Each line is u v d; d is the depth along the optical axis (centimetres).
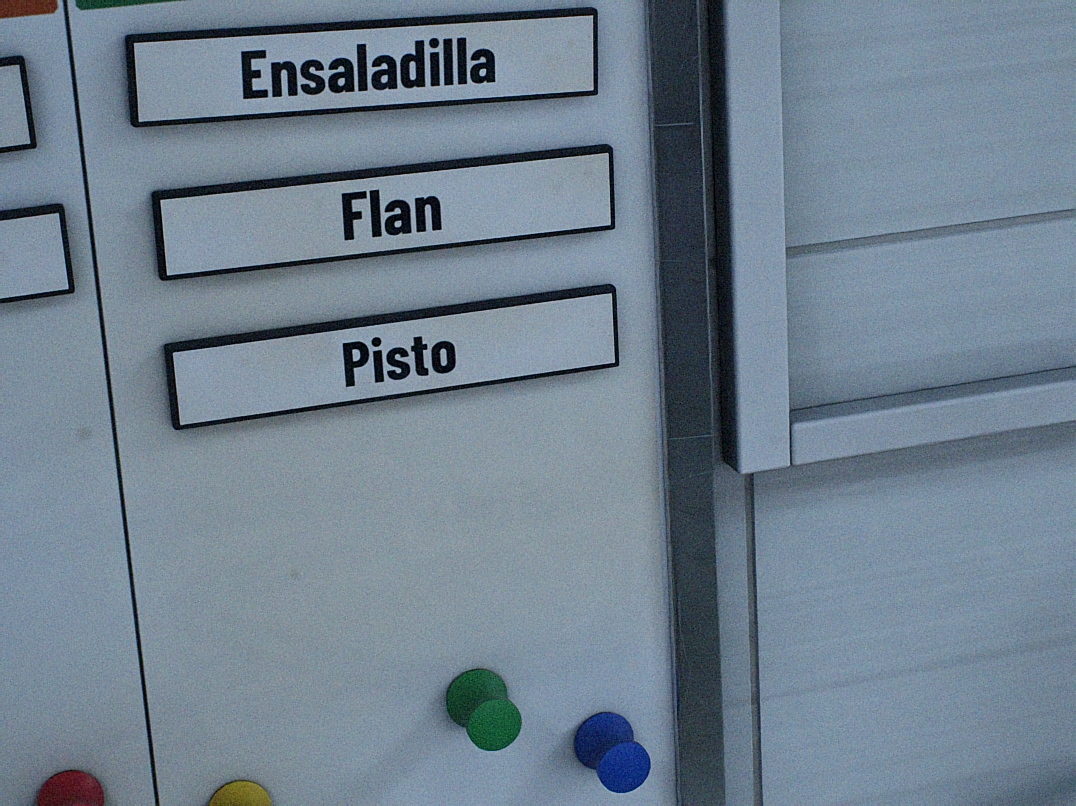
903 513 91.0
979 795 95.7
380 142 79.0
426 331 80.8
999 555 92.8
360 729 84.8
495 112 79.9
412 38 77.8
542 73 79.4
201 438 80.1
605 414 84.2
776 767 92.5
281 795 84.6
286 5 76.8
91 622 80.7
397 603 83.9
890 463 90.2
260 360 79.3
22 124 74.9
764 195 83.8
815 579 90.6
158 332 78.6
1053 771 96.4
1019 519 92.6
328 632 83.4
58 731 81.5
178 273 77.7
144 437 79.5
